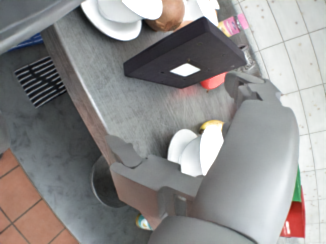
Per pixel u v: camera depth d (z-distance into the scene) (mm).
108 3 208
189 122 372
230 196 69
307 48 613
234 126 93
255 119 91
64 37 202
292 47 640
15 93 665
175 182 99
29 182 838
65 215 724
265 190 67
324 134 710
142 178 103
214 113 470
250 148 79
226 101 555
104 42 249
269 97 117
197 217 71
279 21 620
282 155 73
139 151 259
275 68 707
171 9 286
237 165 76
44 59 775
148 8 227
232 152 81
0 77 622
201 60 254
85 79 216
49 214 874
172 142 294
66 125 823
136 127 264
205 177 84
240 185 71
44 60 774
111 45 258
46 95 762
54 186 721
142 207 110
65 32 204
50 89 783
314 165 787
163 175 104
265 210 63
